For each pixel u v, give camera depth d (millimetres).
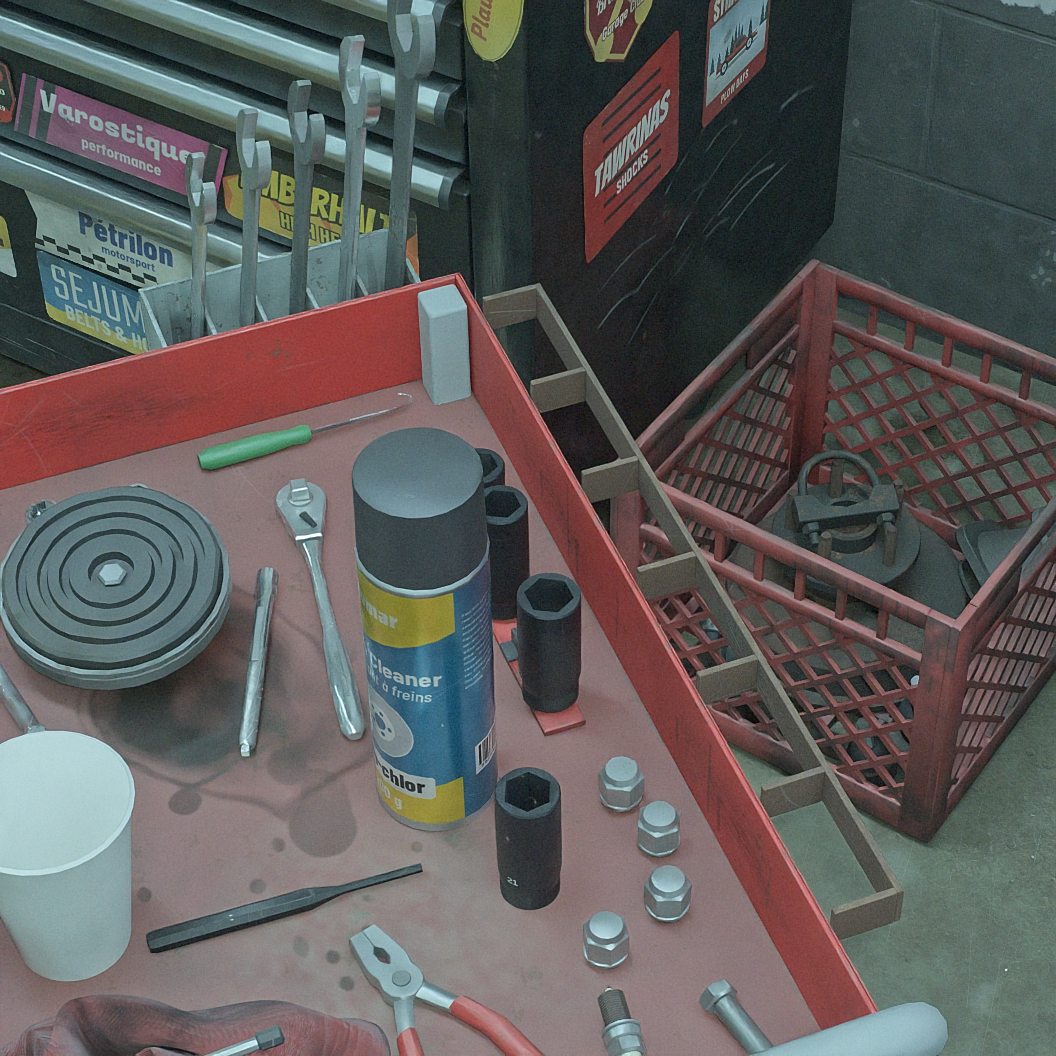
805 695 2279
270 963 1292
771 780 2247
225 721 1405
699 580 1375
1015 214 2491
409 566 1207
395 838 1347
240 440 1545
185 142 2077
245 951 1297
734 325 2401
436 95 1868
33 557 1424
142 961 1294
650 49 2000
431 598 1222
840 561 2265
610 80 1956
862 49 2463
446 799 1331
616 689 1418
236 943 1301
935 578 2322
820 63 2346
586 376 1476
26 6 2079
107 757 1254
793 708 1292
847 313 2689
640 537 2168
